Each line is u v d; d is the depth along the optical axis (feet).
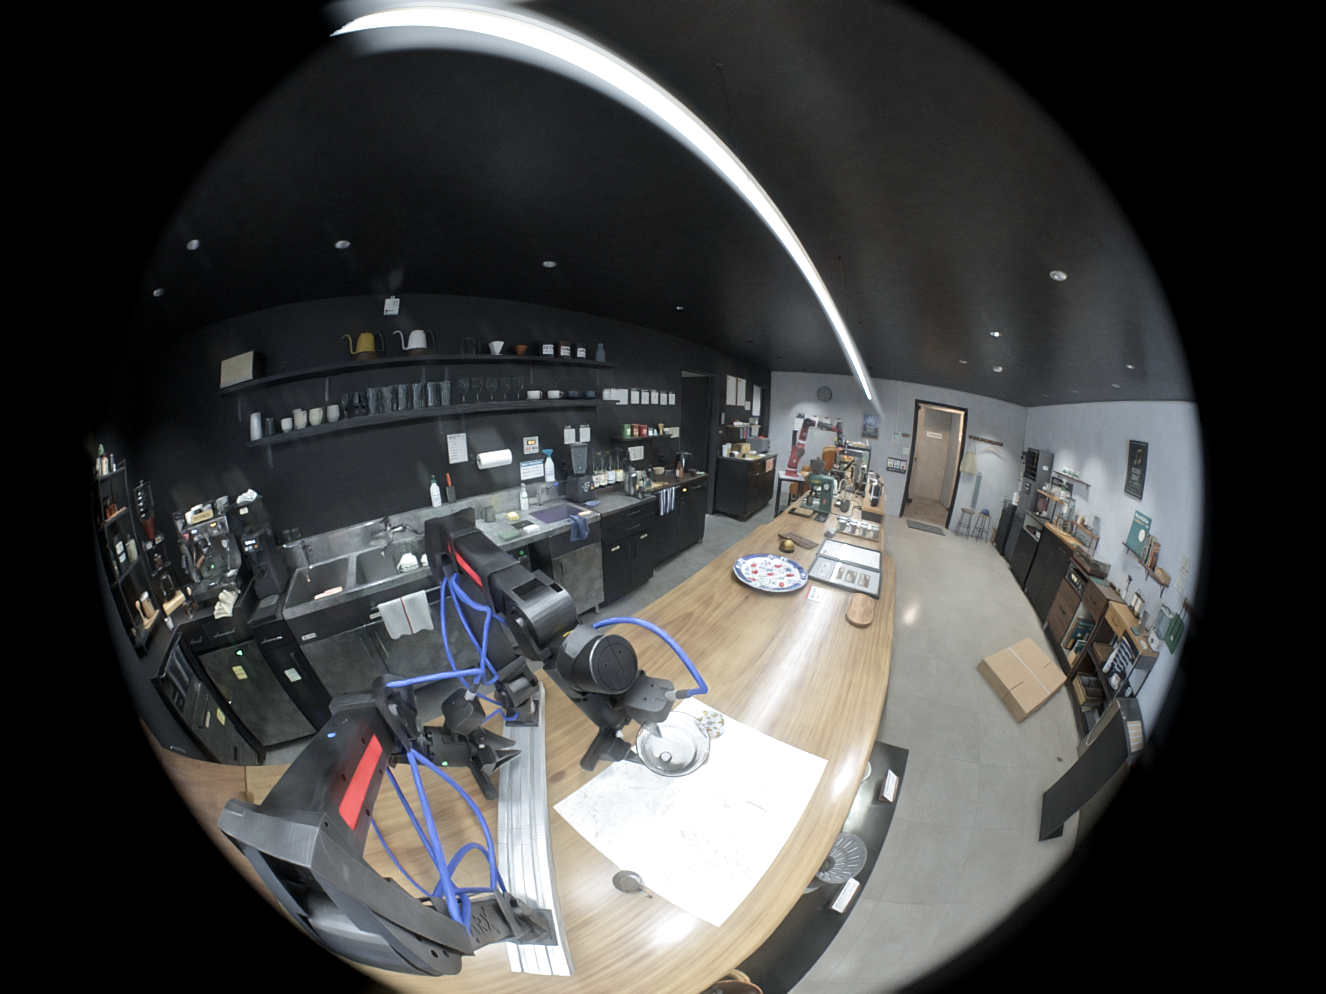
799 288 5.012
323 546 3.769
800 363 14.009
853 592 3.235
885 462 14.681
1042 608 3.996
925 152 0.697
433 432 5.518
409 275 3.529
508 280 4.870
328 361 3.392
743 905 0.497
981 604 6.031
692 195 2.547
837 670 2.124
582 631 0.981
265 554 2.314
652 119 1.312
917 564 9.321
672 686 0.977
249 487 2.416
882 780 1.470
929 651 5.082
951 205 1.141
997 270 1.587
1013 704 2.259
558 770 1.392
